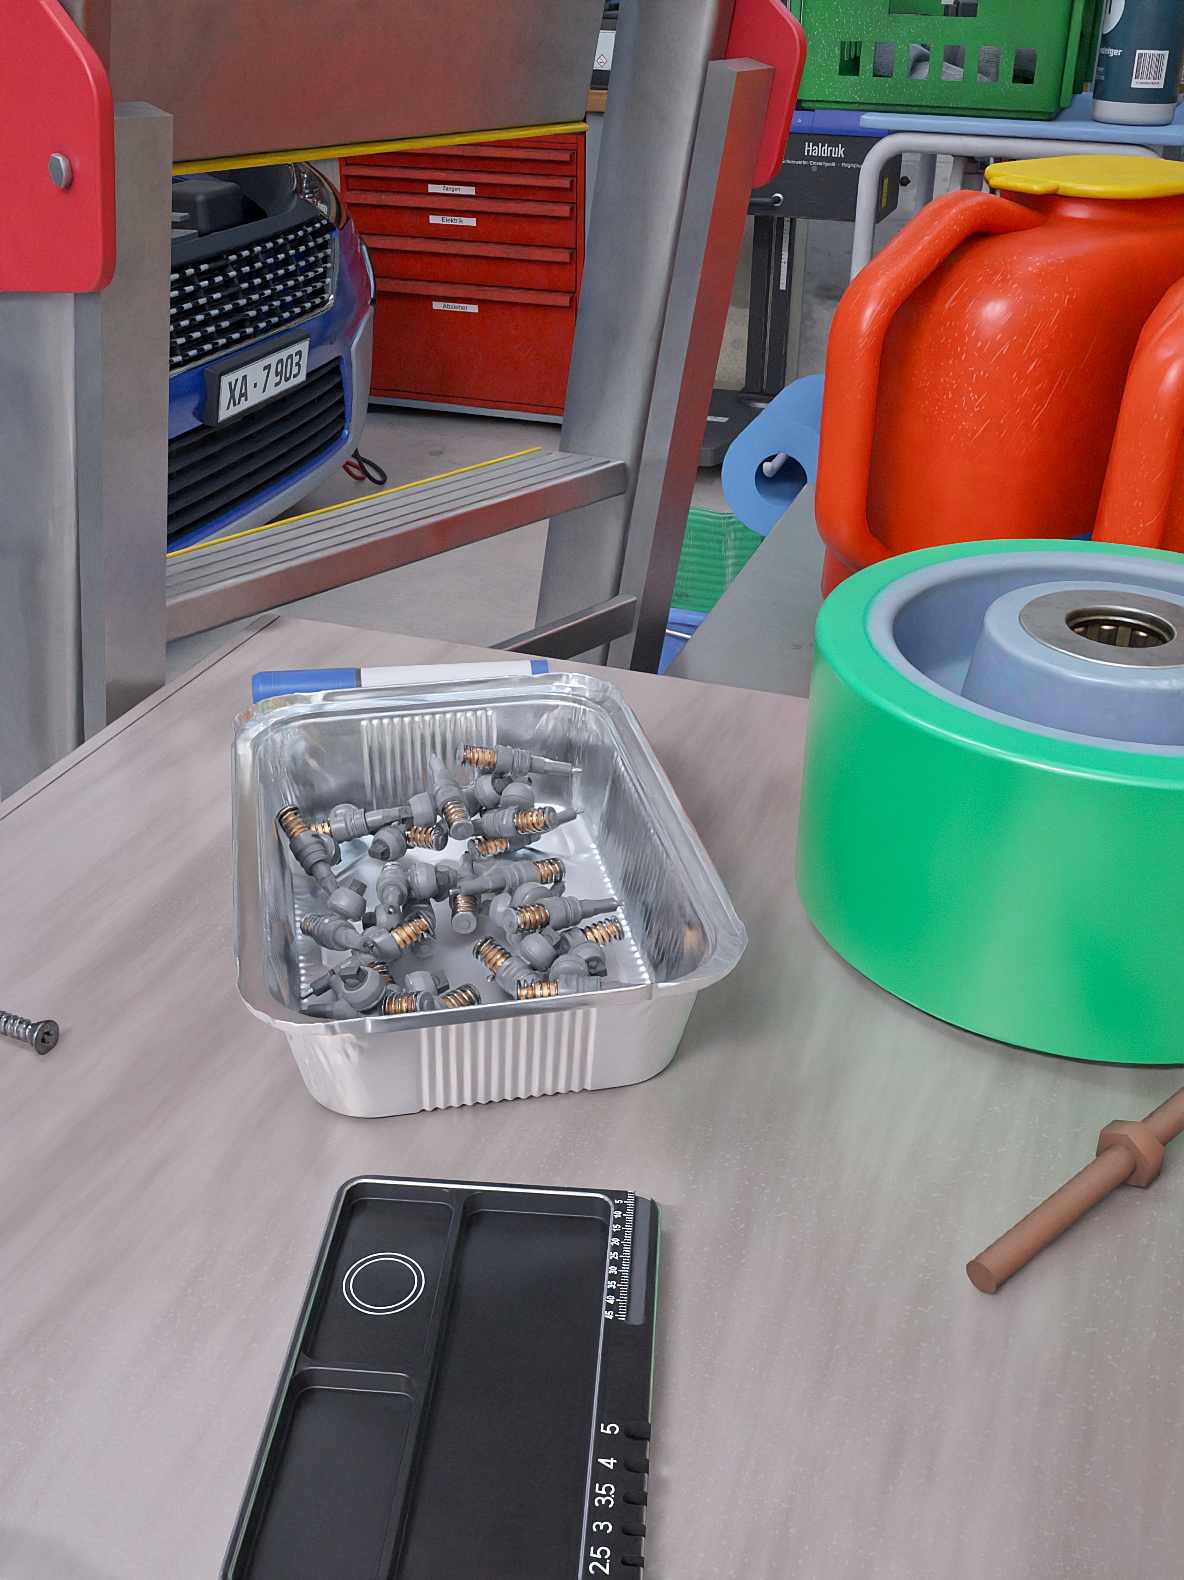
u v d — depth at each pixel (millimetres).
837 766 507
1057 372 876
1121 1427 369
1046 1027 480
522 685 620
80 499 668
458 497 912
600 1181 442
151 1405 372
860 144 3386
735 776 655
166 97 680
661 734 688
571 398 990
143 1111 466
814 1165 449
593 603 1051
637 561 990
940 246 856
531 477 950
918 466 919
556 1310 397
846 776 502
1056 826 447
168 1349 387
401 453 3971
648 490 959
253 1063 486
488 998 517
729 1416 372
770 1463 360
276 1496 348
